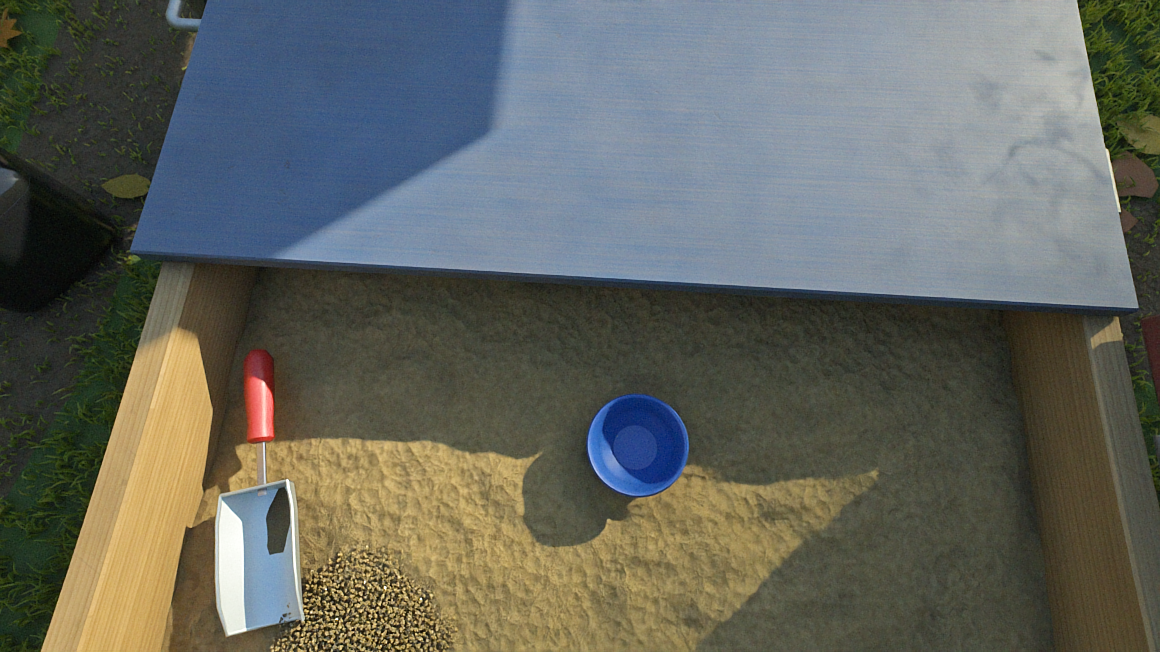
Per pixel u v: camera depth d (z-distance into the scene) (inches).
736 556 21.48
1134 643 17.85
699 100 21.95
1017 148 21.17
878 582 21.32
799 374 23.37
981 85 21.95
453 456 22.72
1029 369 22.49
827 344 23.64
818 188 20.83
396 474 22.49
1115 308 19.45
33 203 39.30
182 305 20.80
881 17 22.90
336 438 22.90
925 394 23.07
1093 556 19.30
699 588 21.35
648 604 21.25
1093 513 19.37
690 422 22.89
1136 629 17.79
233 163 21.45
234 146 21.65
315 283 24.98
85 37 52.25
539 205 20.79
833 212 20.55
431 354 24.01
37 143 49.24
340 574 21.38
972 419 22.91
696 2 23.25
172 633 20.94
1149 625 17.50
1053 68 22.10
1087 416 19.78
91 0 53.41
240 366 23.86
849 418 22.69
